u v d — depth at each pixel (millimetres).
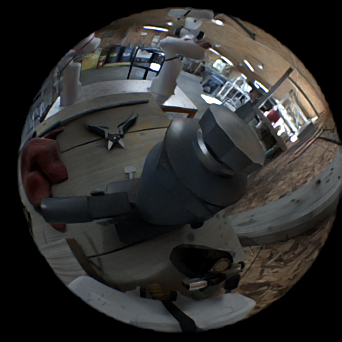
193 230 199
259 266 145
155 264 140
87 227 120
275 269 88
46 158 82
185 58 4098
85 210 63
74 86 208
